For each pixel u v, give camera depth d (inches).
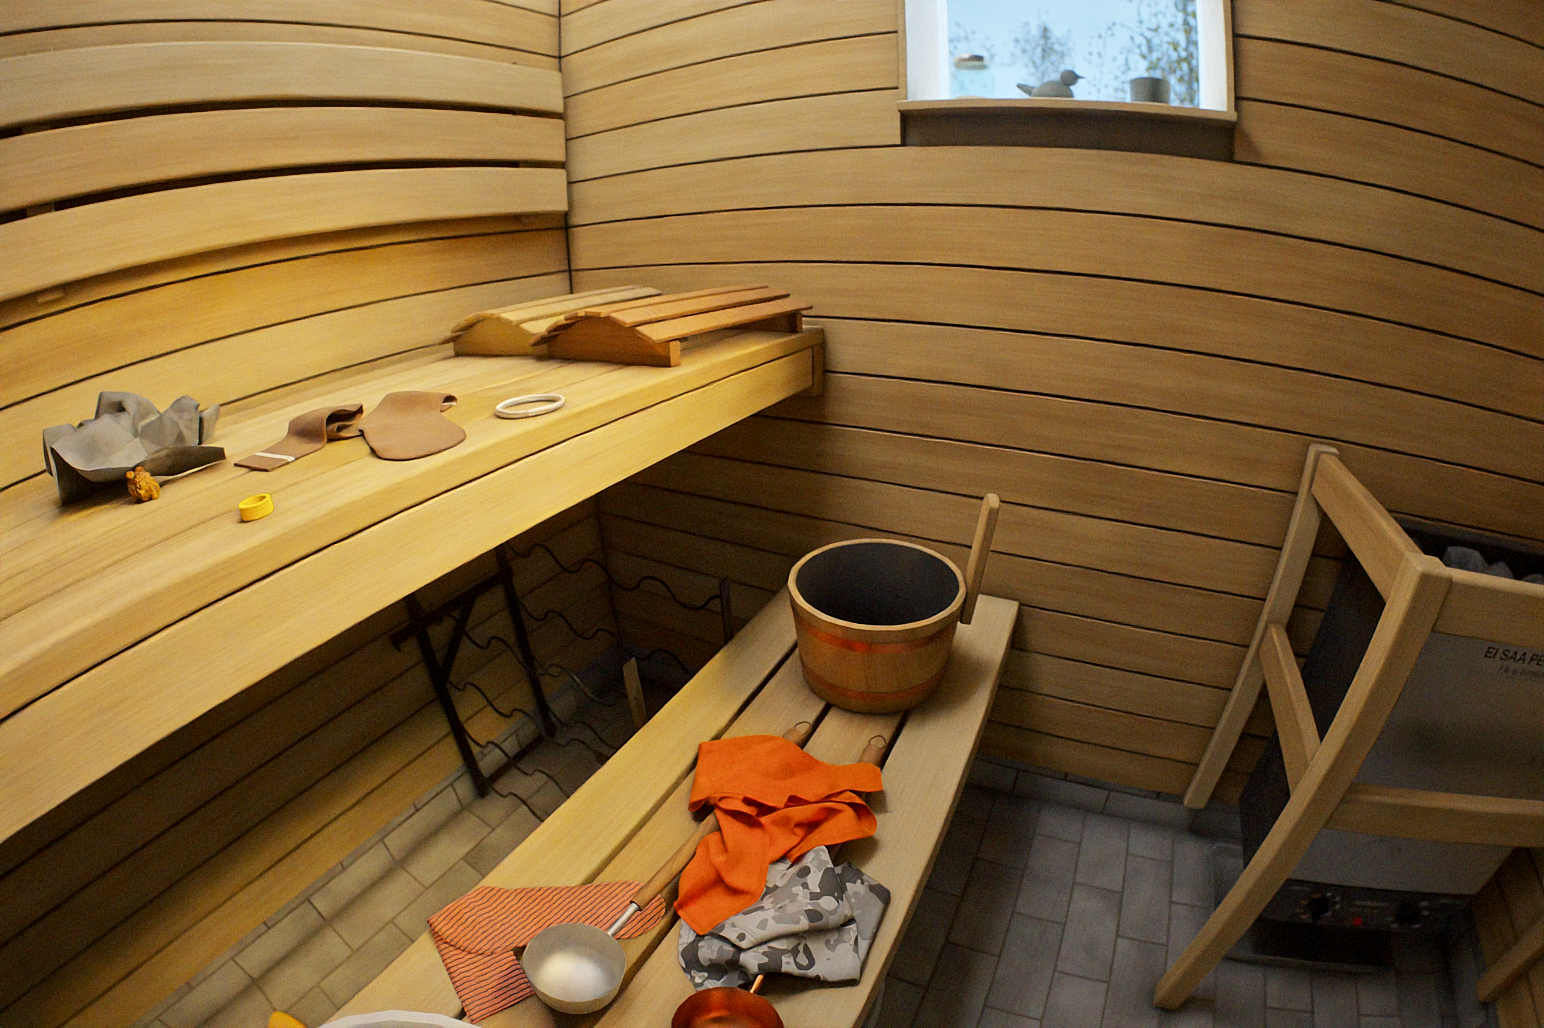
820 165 37.66
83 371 19.02
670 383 27.74
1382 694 17.78
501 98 37.70
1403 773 21.24
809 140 37.31
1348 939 28.43
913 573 37.18
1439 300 22.95
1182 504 34.67
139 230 19.33
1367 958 26.39
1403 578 17.11
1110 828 43.78
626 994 17.81
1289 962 28.27
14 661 6.80
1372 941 27.43
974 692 33.45
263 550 12.80
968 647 37.38
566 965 18.42
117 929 18.81
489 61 35.81
